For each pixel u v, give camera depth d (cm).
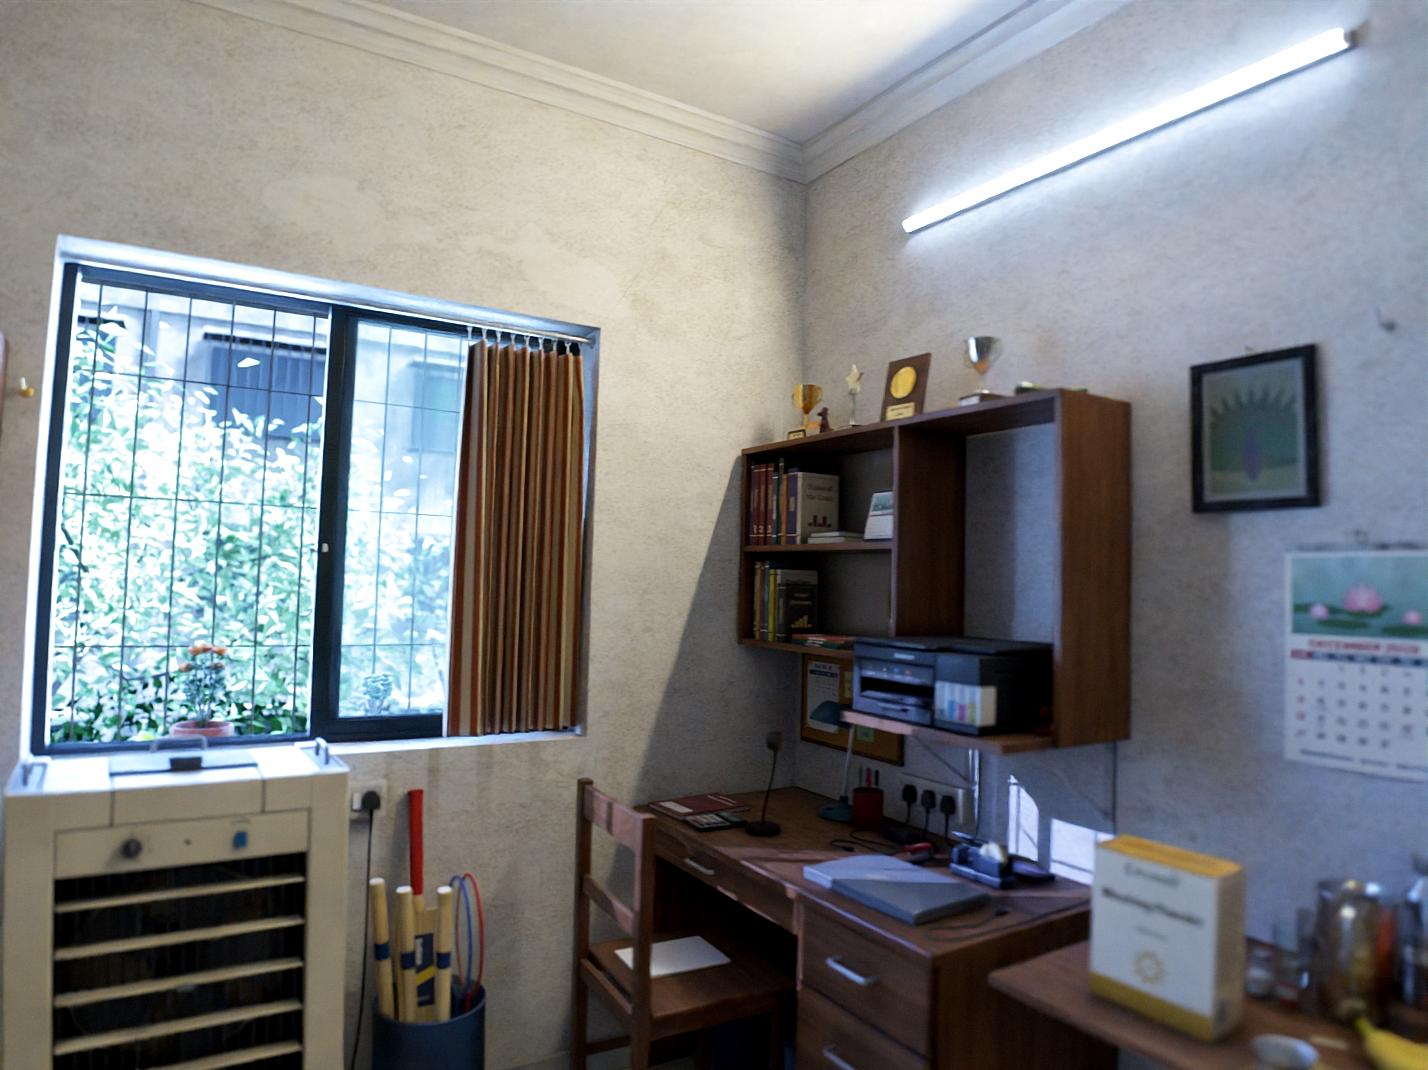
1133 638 184.9
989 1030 159.4
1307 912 148.0
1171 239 181.7
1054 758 199.7
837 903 176.6
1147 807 179.6
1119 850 135.3
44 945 142.2
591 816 216.8
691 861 217.7
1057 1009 132.8
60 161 184.5
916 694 197.4
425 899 220.3
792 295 288.5
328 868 169.1
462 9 216.1
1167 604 178.8
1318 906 130.1
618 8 215.1
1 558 177.1
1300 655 155.1
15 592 178.2
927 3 209.3
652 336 260.6
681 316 266.1
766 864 200.5
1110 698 180.6
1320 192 156.4
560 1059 235.9
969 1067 156.5
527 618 240.2
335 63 215.8
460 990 214.6
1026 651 180.2
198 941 160.0
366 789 211.3
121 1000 152.3
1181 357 178.8
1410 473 142.4
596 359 253.3
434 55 226.9
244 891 167.3
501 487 239.0
